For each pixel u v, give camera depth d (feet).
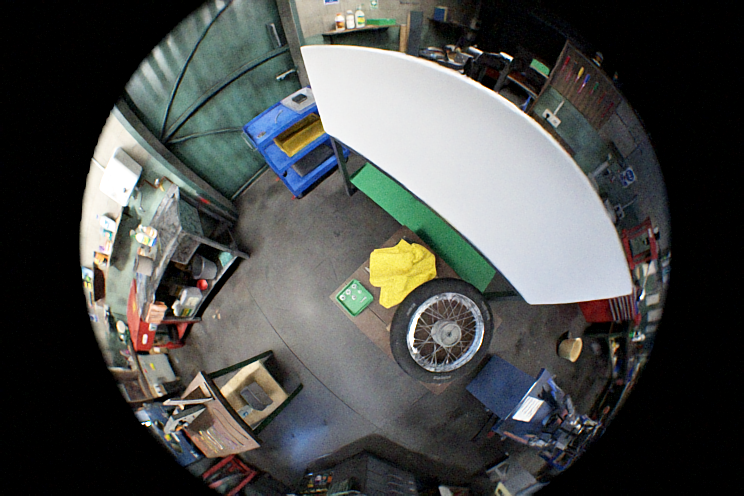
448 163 1.664
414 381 3.972
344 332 4.435
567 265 1.114
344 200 5.545
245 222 5.449
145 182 1.617
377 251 3.358
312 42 2.591
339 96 1.917
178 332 3.575
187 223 2.667
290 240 5.207
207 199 3.881
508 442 2.573
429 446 3.101
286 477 2.103
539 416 1.801
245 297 4.694
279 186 5.815
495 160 1.199
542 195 1.018
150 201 2.020
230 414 1.374
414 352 2.562
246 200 5.722
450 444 3.047
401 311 2.711
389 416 3.623
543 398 1.965
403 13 2.635
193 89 1.669
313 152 5.259
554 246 1.176
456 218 2.270
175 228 3.027
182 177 2.722
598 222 0.615
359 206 5.470
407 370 2.424
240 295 4.709
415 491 1.415
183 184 2.875
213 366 3.848
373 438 3.333
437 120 1.330
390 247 3.389
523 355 3.902
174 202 2.639
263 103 3.917
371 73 1.294
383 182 4.818
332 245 5.133
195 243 2.966
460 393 3.745
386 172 2.785
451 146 1.460
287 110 3.452
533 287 1.787
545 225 1.157
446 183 1.924
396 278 2.990
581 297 1.053
